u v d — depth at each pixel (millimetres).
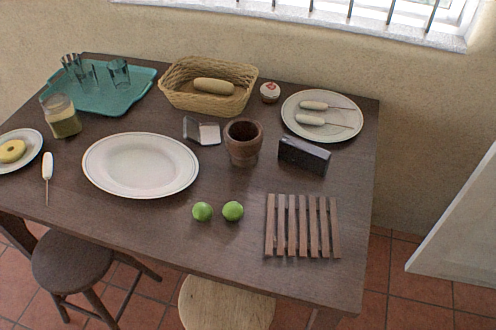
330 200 858
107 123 1052
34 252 1075
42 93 1122
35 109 1098
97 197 864
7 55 1521
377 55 1061
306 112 1092
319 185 906
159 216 832
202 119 1068
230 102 994
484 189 1046
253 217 837
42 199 854
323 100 1123
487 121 1109
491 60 957
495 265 1365
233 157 935
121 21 1220
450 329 1366
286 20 1029
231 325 954
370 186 907
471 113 1107
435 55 1002
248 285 724
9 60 1544
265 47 1153
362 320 1397
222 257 765
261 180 913
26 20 1329
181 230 808
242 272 743
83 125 1045
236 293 1018
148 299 1438
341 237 804
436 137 1222
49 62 1481
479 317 1396
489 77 997
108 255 1082
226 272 742
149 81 1153
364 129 1054
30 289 1436
